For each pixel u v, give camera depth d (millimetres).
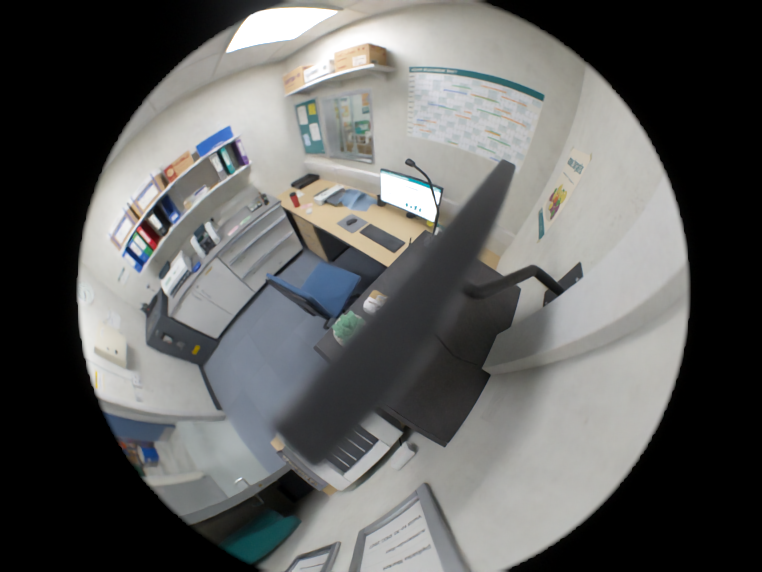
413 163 451
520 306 461
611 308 81
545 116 294
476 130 650
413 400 371
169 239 826
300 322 1763
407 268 91
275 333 1693
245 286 1661
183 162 495
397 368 66
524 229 832
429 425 335
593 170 148
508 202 883
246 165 1079
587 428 51
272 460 962
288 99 966
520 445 131
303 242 2369
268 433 1128
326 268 1528
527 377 238
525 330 294
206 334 1387
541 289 366
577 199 253
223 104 466
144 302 658
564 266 279
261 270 1769
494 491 90
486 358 411
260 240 1556
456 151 854
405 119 841
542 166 540
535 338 240
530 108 319
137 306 551
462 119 640
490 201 128
